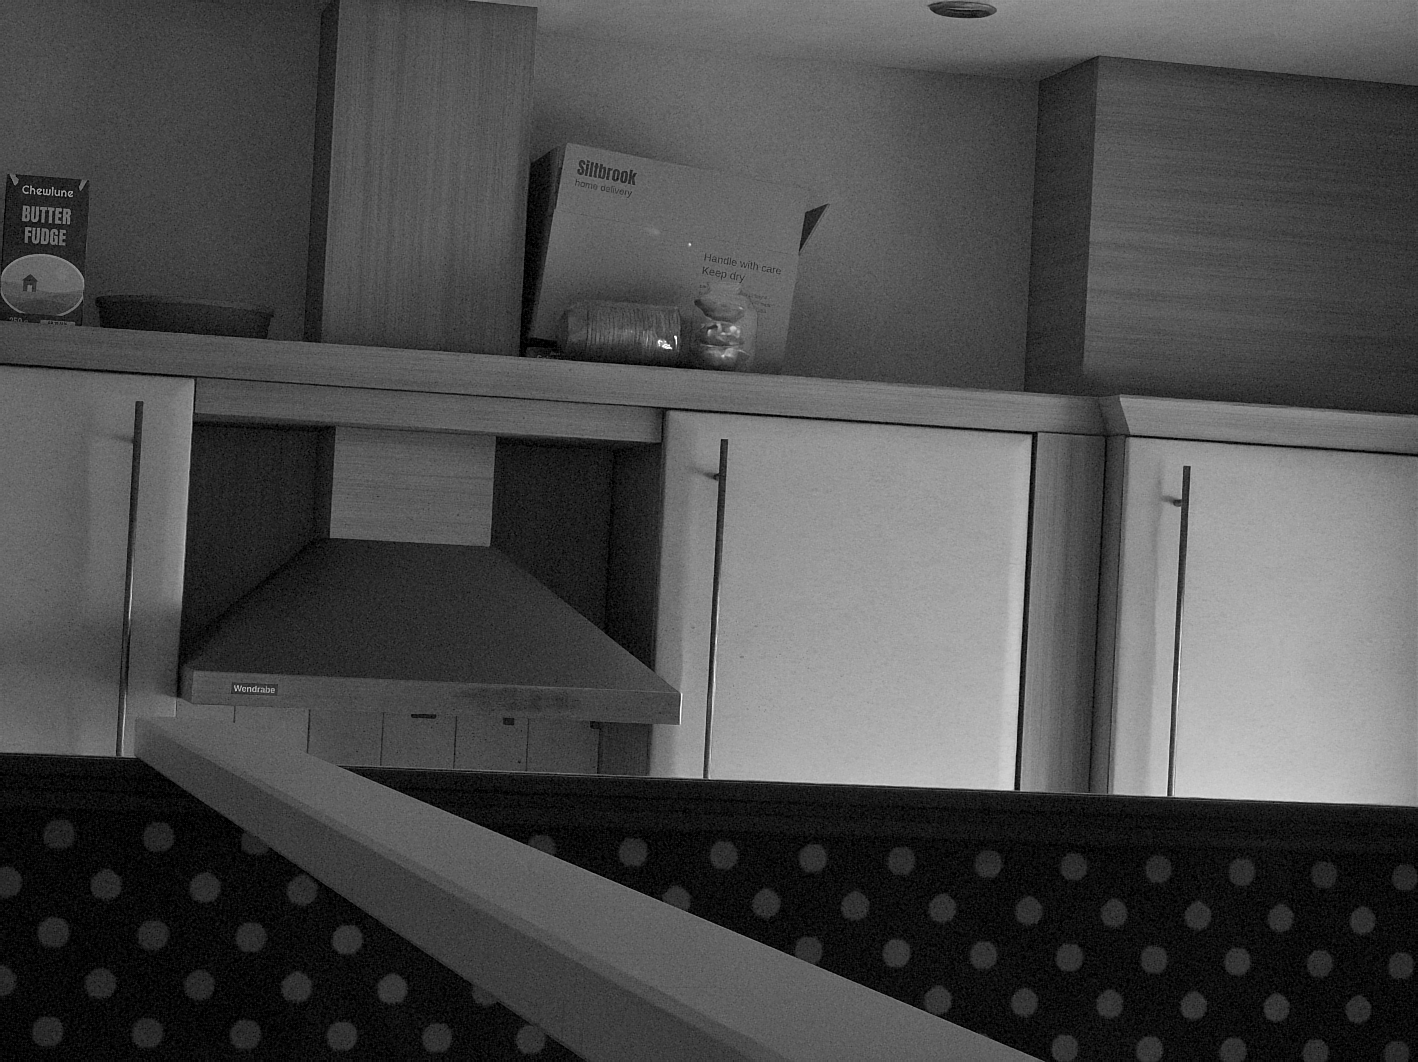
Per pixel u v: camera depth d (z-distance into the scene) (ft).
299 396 13.388
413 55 13.845
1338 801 14.106
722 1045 1.348
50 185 13.380
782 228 14.109
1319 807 4.440
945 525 13.972
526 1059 4.221
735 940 1.714
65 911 4.073
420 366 13.386
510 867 2.100
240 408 13.331
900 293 15.032
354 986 4.164
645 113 14.755
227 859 4.125
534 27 13.970
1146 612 13.906
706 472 13.725
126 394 13.158
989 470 14.022
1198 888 4.462
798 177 14.922
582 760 14.630
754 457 13.775
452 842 2.286
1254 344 14.599
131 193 14.208
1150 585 13.912
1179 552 13.840
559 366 13.499
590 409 13.677
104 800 4.023
